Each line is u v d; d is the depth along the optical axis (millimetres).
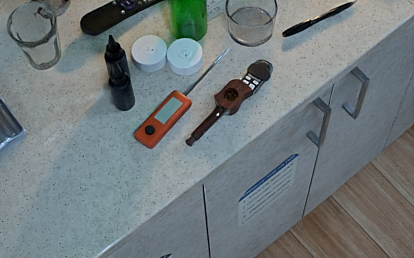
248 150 1235
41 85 1188
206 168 1114
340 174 1813
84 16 1211
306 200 1776
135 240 1187
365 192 2014
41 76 1196
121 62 1122
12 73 1200
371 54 1225
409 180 2025
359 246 1945
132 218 1082
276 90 1170
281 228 1803
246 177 1331
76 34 1230
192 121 1150
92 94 1177
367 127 1663
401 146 2072
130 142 1137
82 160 1126
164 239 1278
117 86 1099
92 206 1092
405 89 1656
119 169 1118
